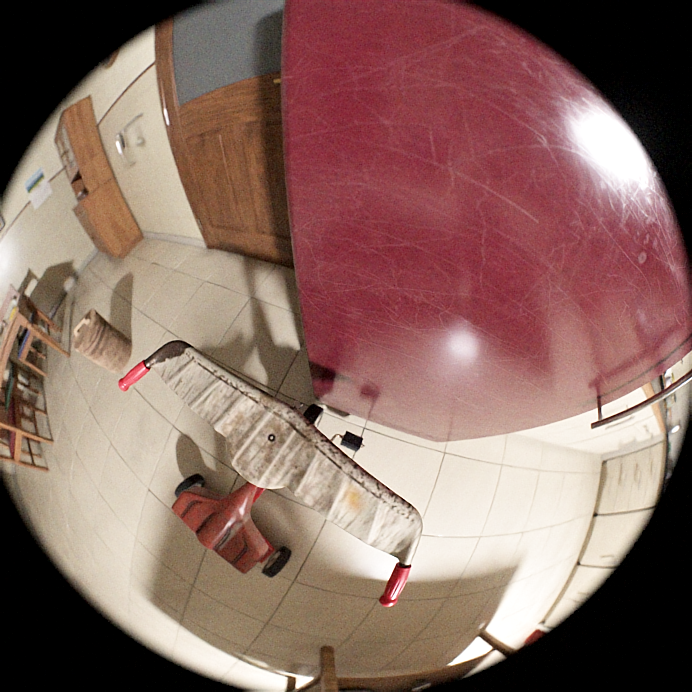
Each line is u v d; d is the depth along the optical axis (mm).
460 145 65
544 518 484
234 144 577
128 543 319
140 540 369
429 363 260
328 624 296
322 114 74
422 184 95
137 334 936
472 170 73
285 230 968
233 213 957
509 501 605
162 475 606
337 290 212
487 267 120
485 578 367
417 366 279
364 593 420
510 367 193
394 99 56
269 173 697
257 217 950
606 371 100
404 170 92
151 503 515
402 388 368
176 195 904
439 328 197
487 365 210
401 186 102
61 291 991
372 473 724
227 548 271
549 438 622
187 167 702
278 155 611
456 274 139
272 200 825
